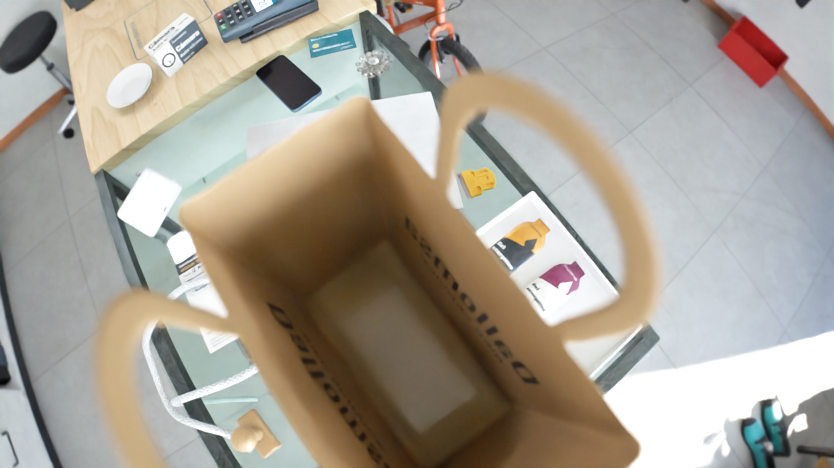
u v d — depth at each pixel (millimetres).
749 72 1906
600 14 2017
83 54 702
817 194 1667
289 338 321
